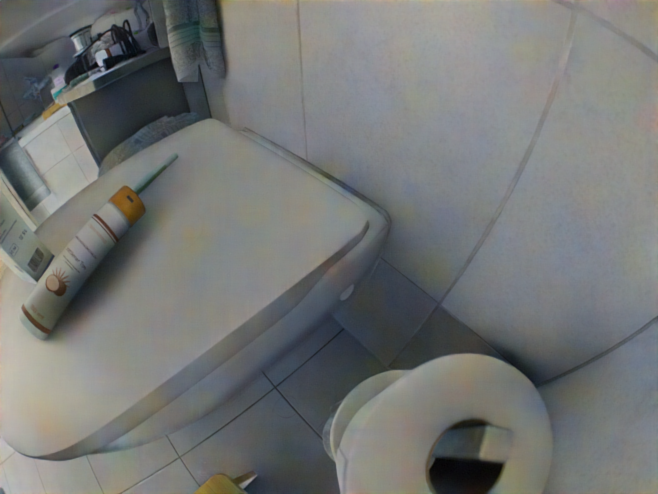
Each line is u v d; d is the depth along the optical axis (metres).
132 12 0.853
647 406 0.053
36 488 0.220
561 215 0.141
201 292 0.188
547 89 0.105
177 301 0.183
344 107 0.254
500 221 0.191
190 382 0.167
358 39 0.187
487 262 0.223
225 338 0.170
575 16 0.058
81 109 0.389
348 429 0.150
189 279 0.195
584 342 0.158
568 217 0.137
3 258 0.147
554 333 0.187
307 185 0.262
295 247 0.214
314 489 0.404
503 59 0.116
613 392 0.097
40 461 0.293
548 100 0.109
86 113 0.405
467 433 0.084
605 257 0.120
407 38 0.157
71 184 0.784
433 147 0.205
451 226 0.238
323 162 0.339
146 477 0.377
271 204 0.245
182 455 0.431
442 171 0.212
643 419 0.050
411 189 0.253
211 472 0.415
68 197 0.799
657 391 0.051
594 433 0.089
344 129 0.274
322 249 0.212
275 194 0.254
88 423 0.115
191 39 0.324
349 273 0.280
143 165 0.313
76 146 0.721
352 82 0.225
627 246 0.100
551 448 0.077
